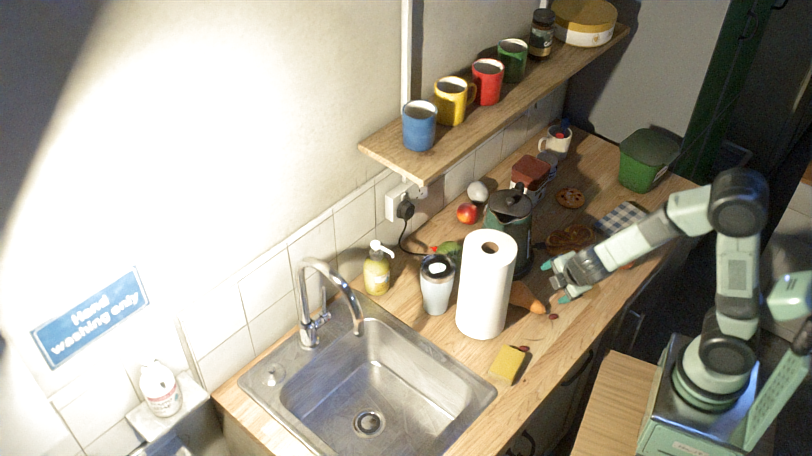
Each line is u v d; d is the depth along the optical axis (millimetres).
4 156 1009
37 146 1044
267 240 1596
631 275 1999
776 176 3765
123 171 1193
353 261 1919
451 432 1632
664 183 2293
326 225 1736
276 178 1517
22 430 1117
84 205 1163
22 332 1183
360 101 1616
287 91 1414
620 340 2169
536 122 2420
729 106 2627
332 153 1628
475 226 2131
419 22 1644
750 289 1320
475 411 1672
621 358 1894
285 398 1739
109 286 1286
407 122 1608
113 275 1286
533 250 2063
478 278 1667
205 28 1183
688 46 2106
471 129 1728
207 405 1720
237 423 1666
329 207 1723
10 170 1027
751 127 3429
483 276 1657
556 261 1582
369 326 1887
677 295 3145
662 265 2123
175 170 1284
